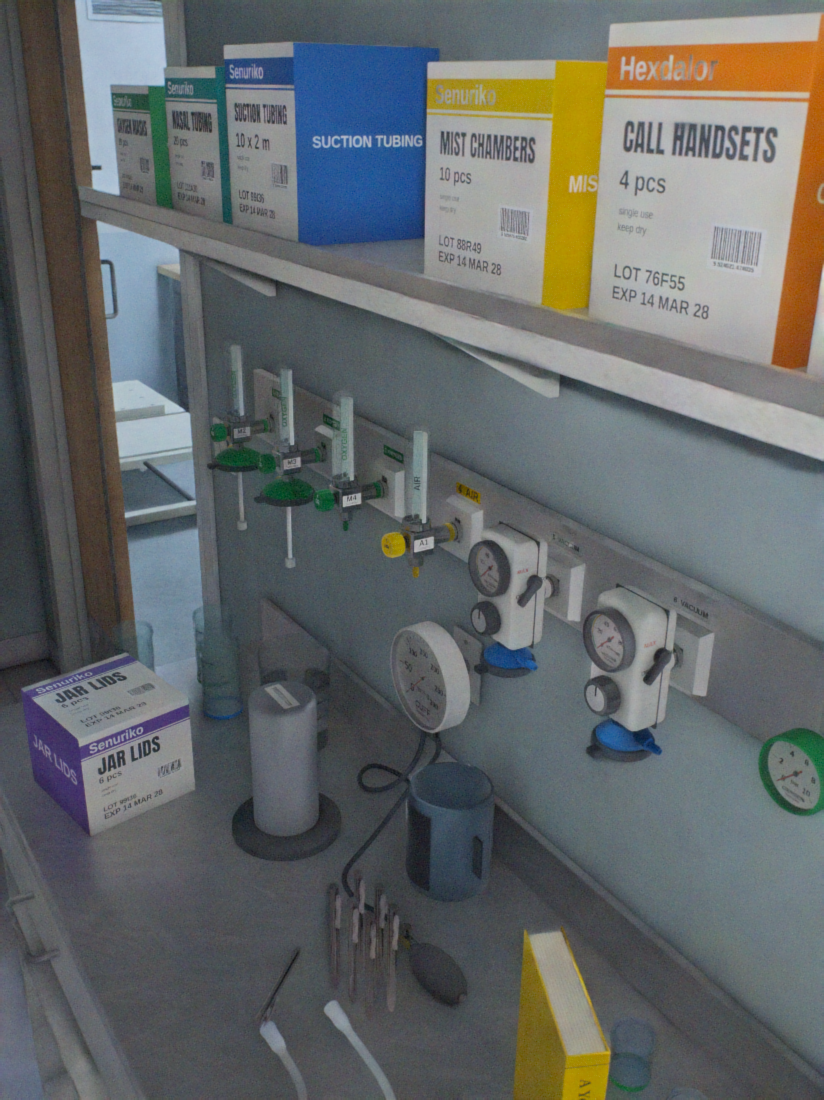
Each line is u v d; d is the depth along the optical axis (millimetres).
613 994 1198
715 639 990
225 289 1821
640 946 1184
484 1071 1102
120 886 1347
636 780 1155
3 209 2964
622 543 1099
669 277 689
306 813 1418
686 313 683
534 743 1306
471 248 860
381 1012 1170
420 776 1355
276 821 1408
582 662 1194
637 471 1060
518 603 1083
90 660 3499
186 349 1997
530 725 1306
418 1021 1159
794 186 599
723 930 1086
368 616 1613
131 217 1367
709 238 656
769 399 578
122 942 1259
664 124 667
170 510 4068
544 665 1256
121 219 1401
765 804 1003
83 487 3170
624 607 952
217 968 1224
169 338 6044
